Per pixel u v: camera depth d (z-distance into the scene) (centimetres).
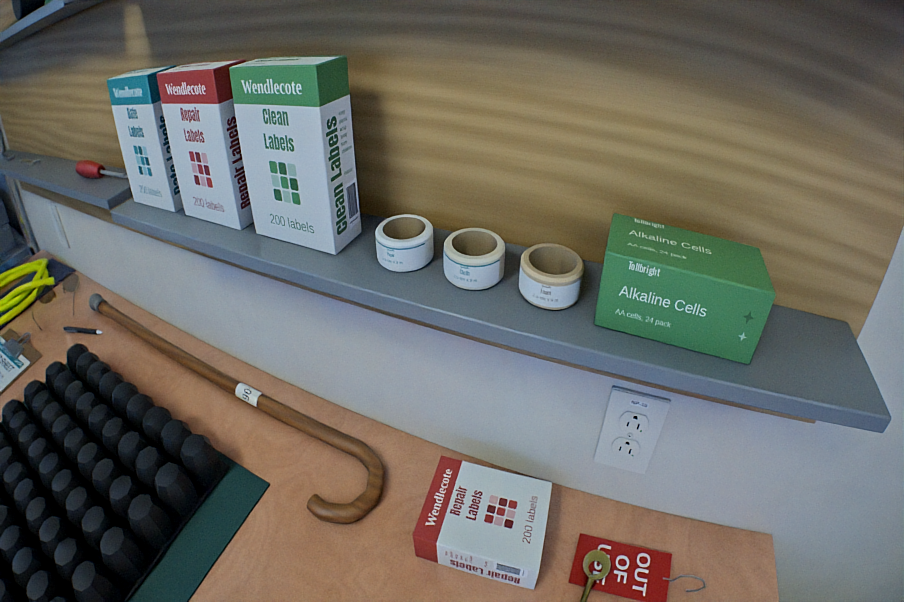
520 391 51.8
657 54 30.0
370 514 52.7
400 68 37.9
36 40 59.1
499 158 38.4
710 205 33.2
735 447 44.2
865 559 43.7
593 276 37.3
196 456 50.2
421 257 37.3
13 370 63.8
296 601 42.7
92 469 46.3
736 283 26.4
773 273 33.2
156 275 74.9
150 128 42.6
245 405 65.6
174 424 53.1
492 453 58.8
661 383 29.0
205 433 60.3
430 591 45.1
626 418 47.1
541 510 48.9
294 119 34.6
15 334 72.5
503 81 35.3
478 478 52.5
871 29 22.5
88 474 45.8
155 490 48.2
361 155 43.4
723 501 48.2
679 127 31.6
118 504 42.8
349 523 51.4
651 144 33.1
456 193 41.5
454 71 36.3
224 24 42.3
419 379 57.4
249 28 41.5
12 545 33.7
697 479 48.1
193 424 61.4
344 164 38.1
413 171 42.1
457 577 46.6
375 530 50.9
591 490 55.3
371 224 44.3
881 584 44.4
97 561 39.7
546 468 56.3
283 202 39.2
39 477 45.5
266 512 51.4
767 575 43.2
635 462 49.7
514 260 39.2
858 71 24.1
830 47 24.4
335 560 47.3
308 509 51.2
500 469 58.8
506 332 32.0
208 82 36.3
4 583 29.8
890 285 30.4
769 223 31.7
